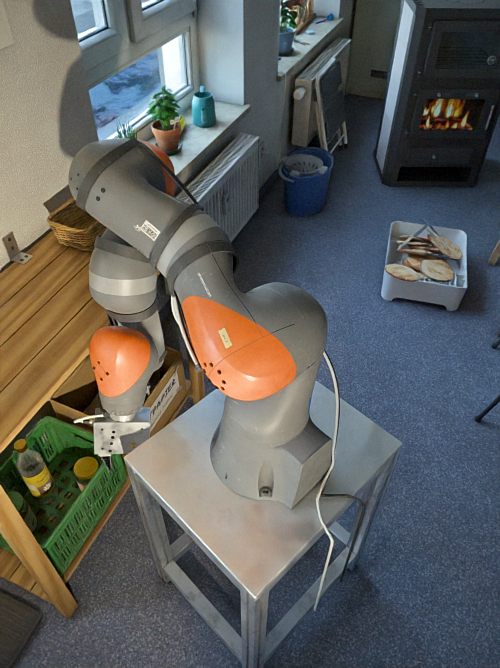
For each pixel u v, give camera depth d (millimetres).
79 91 1546
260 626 1150
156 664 1498
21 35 1306
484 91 2872
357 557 1599
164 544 1473
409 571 1678
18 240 1495
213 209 2341
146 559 1702
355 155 3589
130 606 1604
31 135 1428
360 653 1518
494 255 2725
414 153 3124
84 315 1330
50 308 1347
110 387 1156
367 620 1579
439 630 1560
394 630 1560
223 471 1121
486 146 3134
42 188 1522
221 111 2567
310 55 3310
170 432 1225
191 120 2496
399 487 1880
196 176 2374
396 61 3051
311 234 2950
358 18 3886
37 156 1469
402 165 3213
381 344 2365
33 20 1326
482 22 2639
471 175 3252
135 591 1634
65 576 1576
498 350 2341
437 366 2275
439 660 1506
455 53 3013
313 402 1286
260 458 1050
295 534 1058
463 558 1707
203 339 866
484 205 3160
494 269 2738
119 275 1041
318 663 1501
